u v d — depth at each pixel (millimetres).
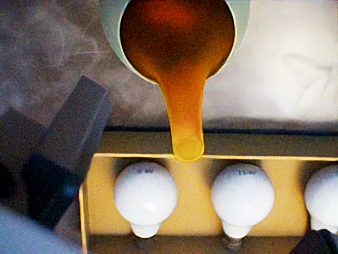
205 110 524
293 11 477
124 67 496
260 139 533
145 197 501
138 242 571
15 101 506
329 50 498
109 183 557
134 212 507
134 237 575
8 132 82
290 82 514
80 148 72
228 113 528
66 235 595
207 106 522
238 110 526
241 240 576
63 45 480
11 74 491
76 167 70
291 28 485
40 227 69
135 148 507
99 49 485
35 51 481
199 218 589
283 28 485
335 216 524
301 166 561
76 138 74
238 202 510
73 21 469
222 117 529
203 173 558
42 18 466
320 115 535
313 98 524
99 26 473
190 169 554
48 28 471
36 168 65
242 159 552
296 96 522
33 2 458
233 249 584
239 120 532
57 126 73
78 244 603
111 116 521
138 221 514
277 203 584
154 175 508
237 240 573
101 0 414
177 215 585
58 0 458
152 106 519
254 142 528
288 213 593
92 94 92
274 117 533
